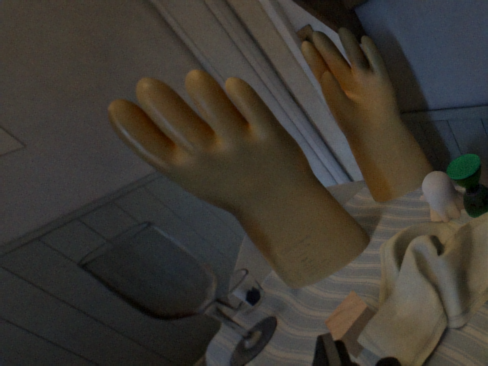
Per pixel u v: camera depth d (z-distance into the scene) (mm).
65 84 1019
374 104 466
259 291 402
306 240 376
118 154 1114
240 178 319
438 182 404
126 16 1148
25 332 931
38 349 949
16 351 916
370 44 448
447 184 411
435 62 505
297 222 366
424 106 596
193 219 1285
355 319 281
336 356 131
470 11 409
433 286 304
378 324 284
